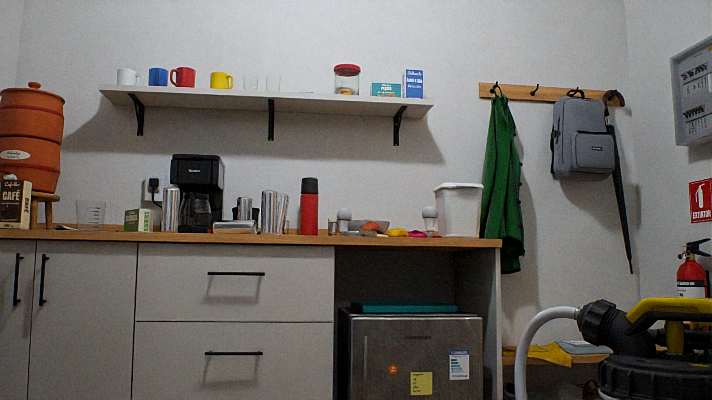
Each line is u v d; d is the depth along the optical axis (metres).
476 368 1.949
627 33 2.771
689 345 1.080
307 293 1.928
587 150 2.434
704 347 1.061
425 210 2.040
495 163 2.455
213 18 2.509
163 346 1.846
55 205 2.326
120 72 2.293
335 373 2.396
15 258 1.816
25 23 2.396
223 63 2.491
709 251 2.189
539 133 2.651
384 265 2.479
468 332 1.961
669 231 2.433
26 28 2.395
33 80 2.373
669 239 2.431
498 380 1.980
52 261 1.830
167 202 1.914
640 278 2.628
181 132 2.431
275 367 1.885
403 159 2.548
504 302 2.531
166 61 2.459
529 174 2.620
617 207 2.660
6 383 1.766
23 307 1.801
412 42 2.620
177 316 1.863
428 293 2.490
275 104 2.380
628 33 2.763
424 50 2.624
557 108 2.572
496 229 2.374
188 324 1.865
